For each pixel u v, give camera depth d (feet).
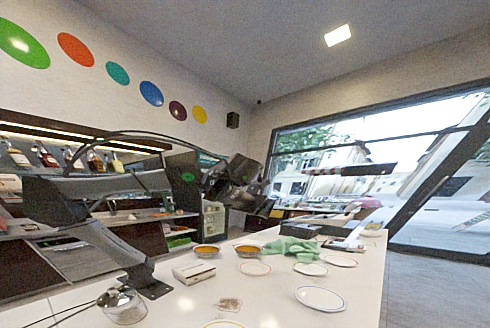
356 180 118.724
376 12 3.821
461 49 4.432
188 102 6.104
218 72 5.748
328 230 3.225
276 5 3.670
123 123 5.175
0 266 3.709
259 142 8.766
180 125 6.333
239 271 1.865
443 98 5.477
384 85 5.467
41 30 3.494
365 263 2.059
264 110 7.861
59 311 1.254
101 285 1.597
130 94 4.937
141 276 1.380
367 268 1.928
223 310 1.260
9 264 3.794
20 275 4.037
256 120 8.293
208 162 5.948
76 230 1.001
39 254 4.123
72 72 4.034
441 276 5.528
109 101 4.717
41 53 3.620
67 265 4.683
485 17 3.939
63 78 3.992
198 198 6.601
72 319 1.176
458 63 4.555
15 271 3.932
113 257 1.202
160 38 4.458
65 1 3.505
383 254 2.345
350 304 1.322
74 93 4.222
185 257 2.260
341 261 2.094
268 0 3.573
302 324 1.126
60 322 1.149
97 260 5.193
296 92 6.848
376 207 8.539
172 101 5.733
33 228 3.901
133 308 1.258
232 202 1.157
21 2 3.212
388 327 3.483
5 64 3.424
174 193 7.392
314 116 6.912
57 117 4.239
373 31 4.278
